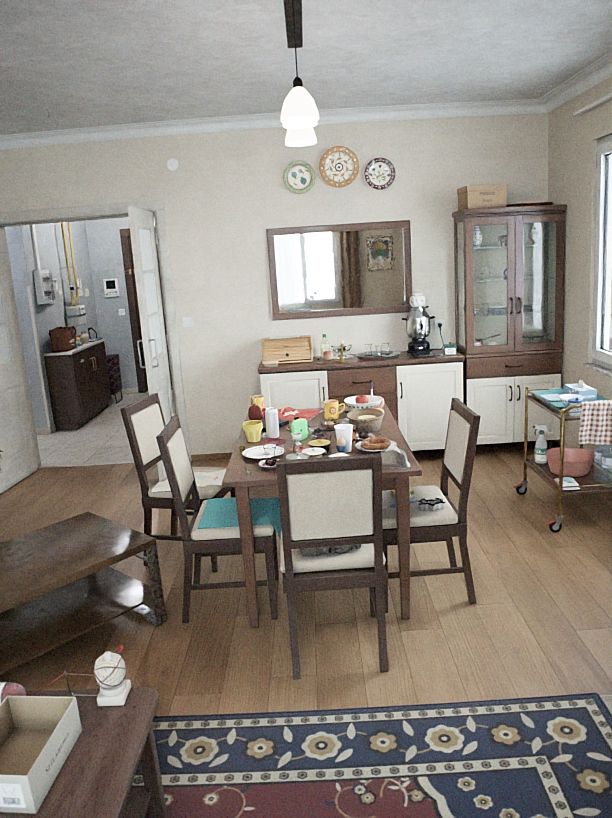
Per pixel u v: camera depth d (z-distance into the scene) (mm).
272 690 2587
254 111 4841
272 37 3216
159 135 5071
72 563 2813
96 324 8699
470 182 5166
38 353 6780
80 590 3155
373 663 2721
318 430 3394
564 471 4020
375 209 5214
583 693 2429
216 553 3434
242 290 5360
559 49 3646
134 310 8696
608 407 3577
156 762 1941
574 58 3839
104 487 5155
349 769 2148
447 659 2713
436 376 5057
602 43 3552
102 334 8785
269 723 2394
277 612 3171
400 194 5187
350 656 2781
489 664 2658
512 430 5219
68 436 6833
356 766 2159
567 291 4933
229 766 2192
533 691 2471
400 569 2970
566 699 2406
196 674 2718
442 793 2019
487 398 5159
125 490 5056
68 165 5124
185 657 2844
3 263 5259
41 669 2803
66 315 7544
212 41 3214
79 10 2680
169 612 3227
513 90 4607
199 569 3445
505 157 5121
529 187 5175
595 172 4343
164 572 3658
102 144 5089
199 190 5175
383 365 5034
